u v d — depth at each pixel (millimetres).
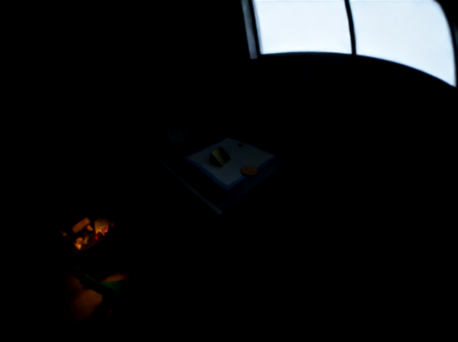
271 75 838
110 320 898
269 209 892
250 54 867
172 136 1121
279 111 932
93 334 564
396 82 378
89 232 1452
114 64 1425
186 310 940
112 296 1168
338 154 769
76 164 1464
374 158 611
